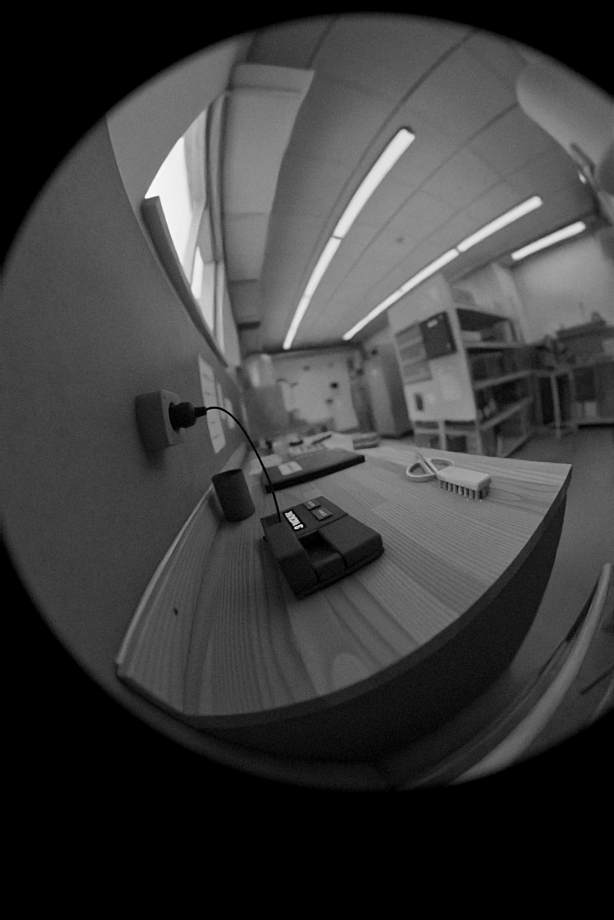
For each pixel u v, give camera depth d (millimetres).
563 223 1427
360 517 326
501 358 2449
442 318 1673
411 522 283
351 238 1908
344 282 2862
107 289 100
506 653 211
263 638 105
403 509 326
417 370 2202
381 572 193
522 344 2349
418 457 549
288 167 873
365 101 441
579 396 2279
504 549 174
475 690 171
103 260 80
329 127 613
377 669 79
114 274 106
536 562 197
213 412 624
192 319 464
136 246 135
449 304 1662
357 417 5618
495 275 2485
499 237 1977
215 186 510
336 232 1688
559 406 2270
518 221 1607
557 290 2208
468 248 2280
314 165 914
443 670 109
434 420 2333
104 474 92
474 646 132
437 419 2090
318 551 231
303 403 5833
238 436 1130
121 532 88
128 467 134
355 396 6678
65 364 56
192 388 433
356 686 68
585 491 1003
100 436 98
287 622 128
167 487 210
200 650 71
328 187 1162
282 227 1495
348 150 831
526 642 335
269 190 722
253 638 103
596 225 997
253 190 682
